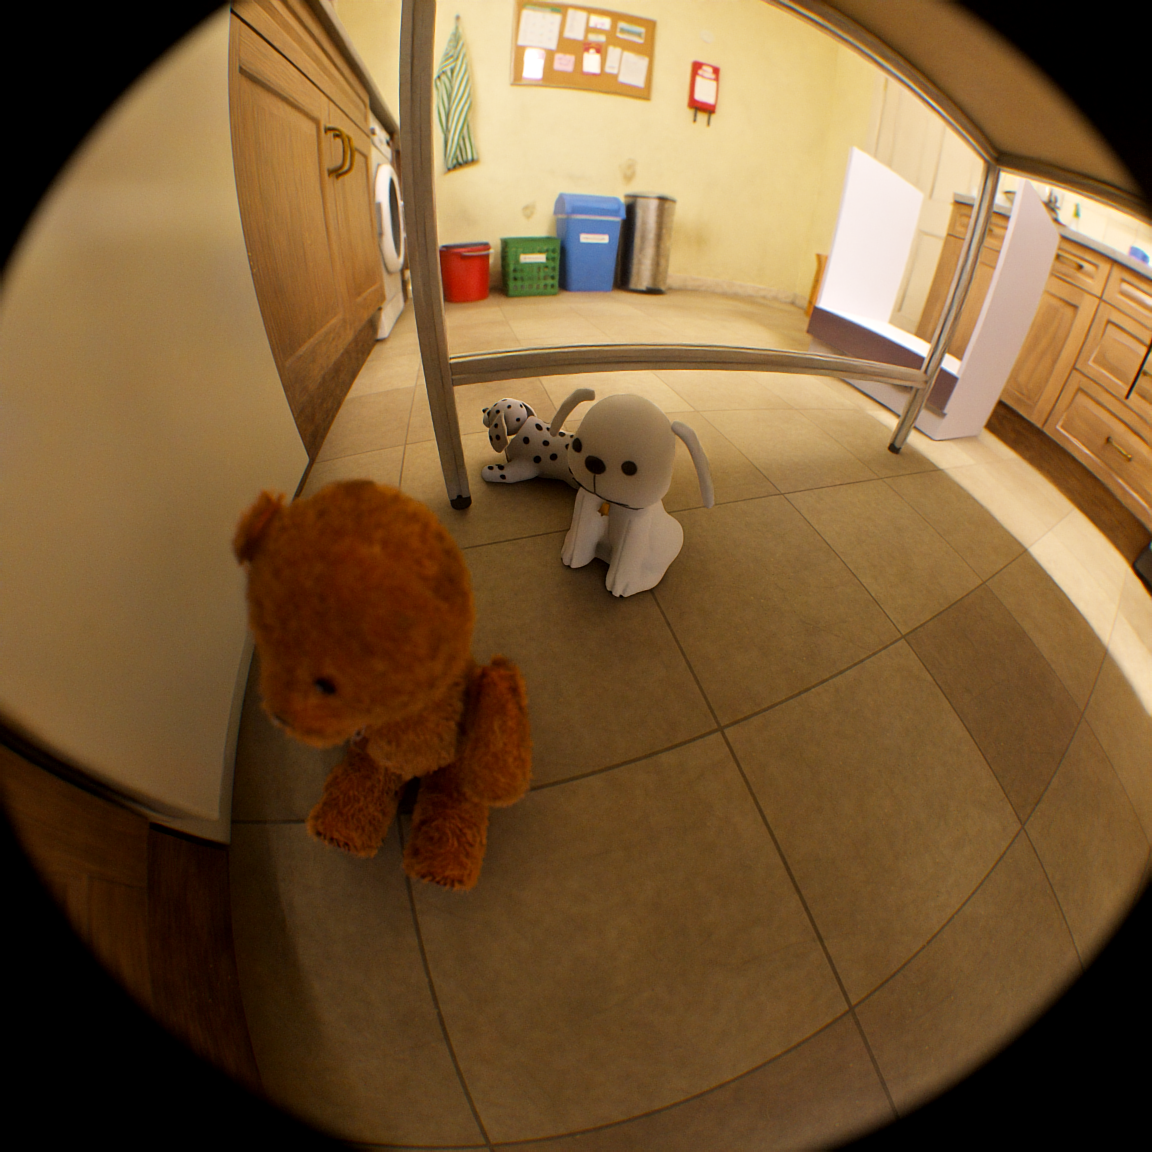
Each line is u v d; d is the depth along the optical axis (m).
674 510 0.572
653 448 0.338
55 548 0.080
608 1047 0.142
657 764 0.318
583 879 0.245
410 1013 0.145
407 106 0.199
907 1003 0.127
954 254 0.953
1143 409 0.436
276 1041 0.088
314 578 0.132
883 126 1.184
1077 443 0.719
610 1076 0.122
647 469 0.344
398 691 0.173
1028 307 0.638
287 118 0.262
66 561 0.087
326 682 0.143
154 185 0.097
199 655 0.189
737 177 1.781
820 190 1.864
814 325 1.158
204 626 0.201
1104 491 0.664
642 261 1.825
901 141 1.155
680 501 0.588
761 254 2.209
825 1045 0.119
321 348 0.538
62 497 0.085
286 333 0.408
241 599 0.257
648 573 0.454
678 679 0.381
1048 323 0.697
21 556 0.058
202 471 0.219
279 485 0.355
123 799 0.105
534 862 0.252
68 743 0.064
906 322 1.712
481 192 1.566
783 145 1.629
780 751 0.325
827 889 0.226
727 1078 0.113
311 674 0.147
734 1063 0.123
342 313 0.653
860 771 0.303
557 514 0.551
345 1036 0.115
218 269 0.209
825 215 1.931
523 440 0.544
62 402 0.079
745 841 0.266
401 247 1.256
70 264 0.058
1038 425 0.860
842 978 0.163
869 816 0.269
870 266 1.048
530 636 0.409
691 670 0.389
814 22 0.170
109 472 0.121
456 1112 0.084
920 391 0.677
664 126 1.487
